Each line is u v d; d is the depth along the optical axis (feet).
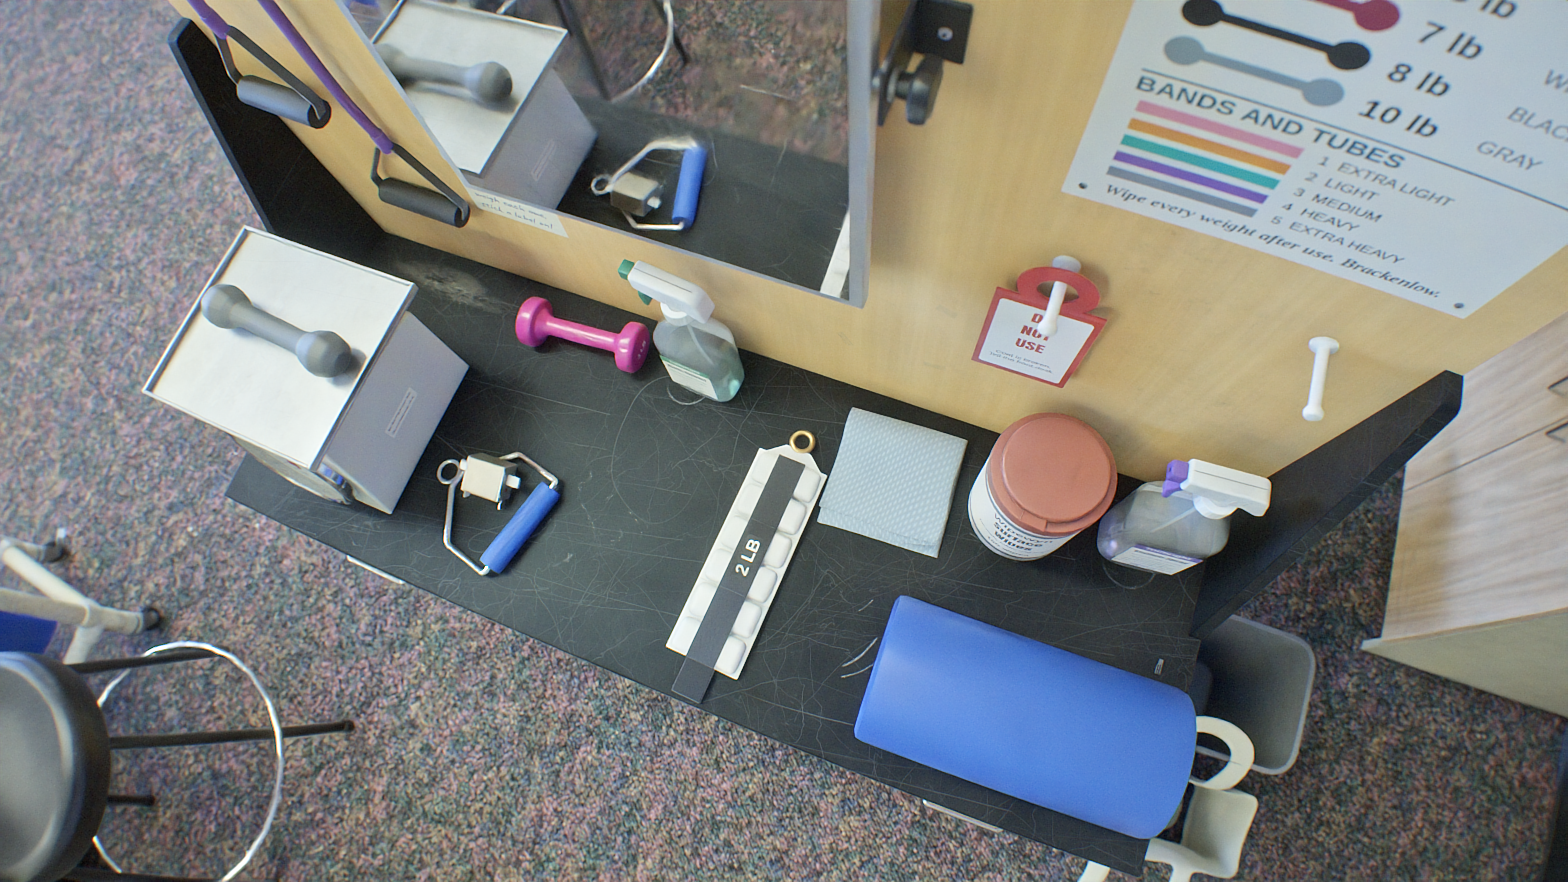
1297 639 4.265
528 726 5.472
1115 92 1.496
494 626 5.722
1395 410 2.012
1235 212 1.658
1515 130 1.199
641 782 5.310
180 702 5.632
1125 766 2.382
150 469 6.306
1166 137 1.548
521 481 3.323
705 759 5.339
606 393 3.437
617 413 3.402
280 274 2.903
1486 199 1.349
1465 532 4.485
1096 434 2.661
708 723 5.418
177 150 7.484
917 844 5.084
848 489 3.217
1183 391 2.426
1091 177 1.734
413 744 5.465
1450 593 4.440
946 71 1.614
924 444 3.186
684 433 3.354
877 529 3.154
